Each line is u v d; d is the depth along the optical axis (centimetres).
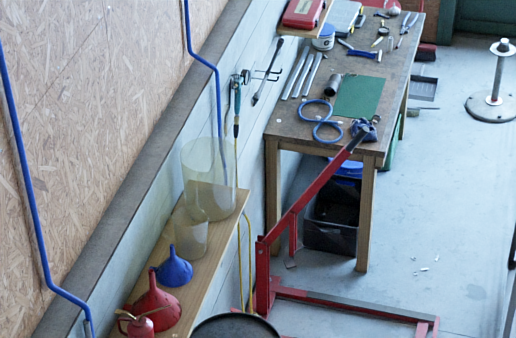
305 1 487.2
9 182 253.3
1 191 249.9
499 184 581.6
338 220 558.8
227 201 362.3
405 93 592.4
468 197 573.2
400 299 513.1
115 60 309.4
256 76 452.9
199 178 387.4
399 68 524.7
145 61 335.7
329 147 478.1
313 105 500.6
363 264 523.8
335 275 526.8
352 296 515.1
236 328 405.7
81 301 285.3
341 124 486.6
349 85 513.1
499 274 526.1
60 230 289.2
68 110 281.0
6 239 256.9
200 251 342.6
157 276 331.7
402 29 551.5
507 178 585.6
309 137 480.4
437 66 676.7
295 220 462.5
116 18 304.8
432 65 677.8
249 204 481.4
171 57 361.7
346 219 559.3
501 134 617.9
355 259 535.7
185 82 377.6
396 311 502.1
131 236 319.9
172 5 353.8
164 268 330.0
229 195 364.9
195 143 374.2
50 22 261.4
